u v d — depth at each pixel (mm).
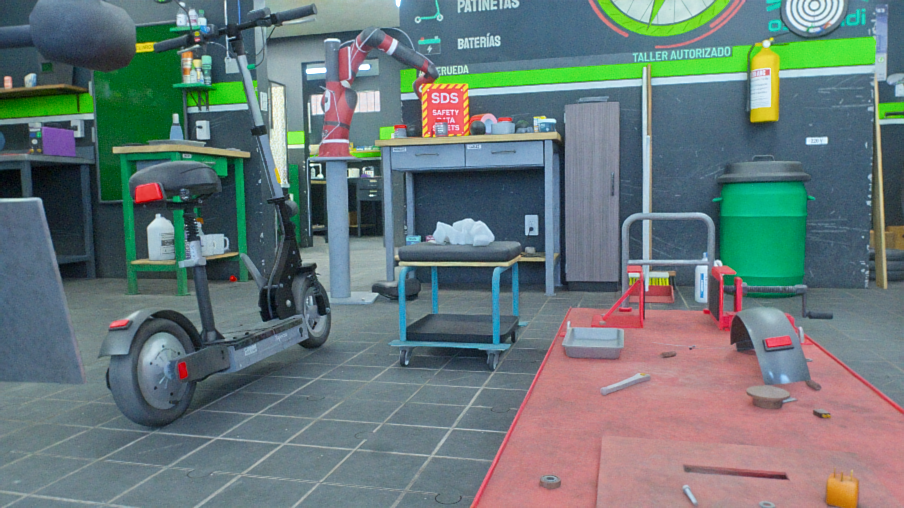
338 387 1862
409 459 1334
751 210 3272
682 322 1834
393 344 2069
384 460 1332
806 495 744
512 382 1879
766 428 992
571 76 3846
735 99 3635
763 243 3259
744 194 3290
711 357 1432
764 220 3247
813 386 1181
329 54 3408
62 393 1850
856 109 3490
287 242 2257
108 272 4781
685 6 3658
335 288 3494
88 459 1366
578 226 3590
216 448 1413
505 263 2049
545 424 1029
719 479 792
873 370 1926
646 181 3385
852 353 2135
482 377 1938
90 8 294
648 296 3414
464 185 4061
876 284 3647
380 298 3546
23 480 1262
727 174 3401
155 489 1214
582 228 3586
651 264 1992
